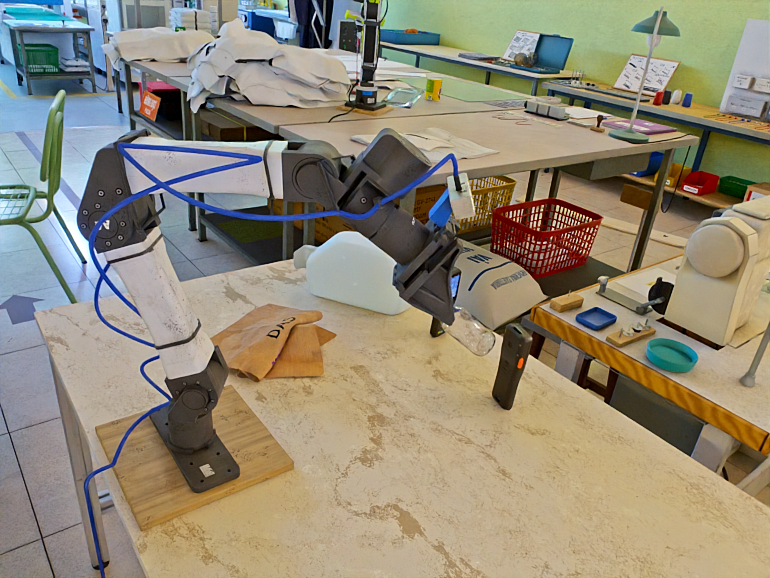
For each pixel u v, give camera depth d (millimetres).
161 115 3953
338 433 987
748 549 839
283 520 821
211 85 2585
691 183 4589
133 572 1556
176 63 3496
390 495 877
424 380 1139
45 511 1702
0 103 6111
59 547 1602
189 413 839
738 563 816
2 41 7714
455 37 6725
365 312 1352
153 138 725
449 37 6796
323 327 1280
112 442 904
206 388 830
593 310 1416
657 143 2597
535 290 2609
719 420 1120
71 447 1360
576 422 1063
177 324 795
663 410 1299
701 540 848
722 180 4517
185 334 803
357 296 1349
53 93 6740
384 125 2445
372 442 975
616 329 1357
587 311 1399
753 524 882
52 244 3259
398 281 744
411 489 891
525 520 856
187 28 5392
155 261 759
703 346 1320
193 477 843
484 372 1179
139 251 738
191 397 827
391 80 3352
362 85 2634
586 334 1325
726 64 4597
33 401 2113
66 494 1762
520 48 5867
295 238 3191
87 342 1158
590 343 1316
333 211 695
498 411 1073
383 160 701
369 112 2604
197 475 847
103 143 5093
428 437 997
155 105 3851
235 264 3224
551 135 2546
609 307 1451
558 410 1090
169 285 782
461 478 919
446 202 724
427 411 1057
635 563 804
